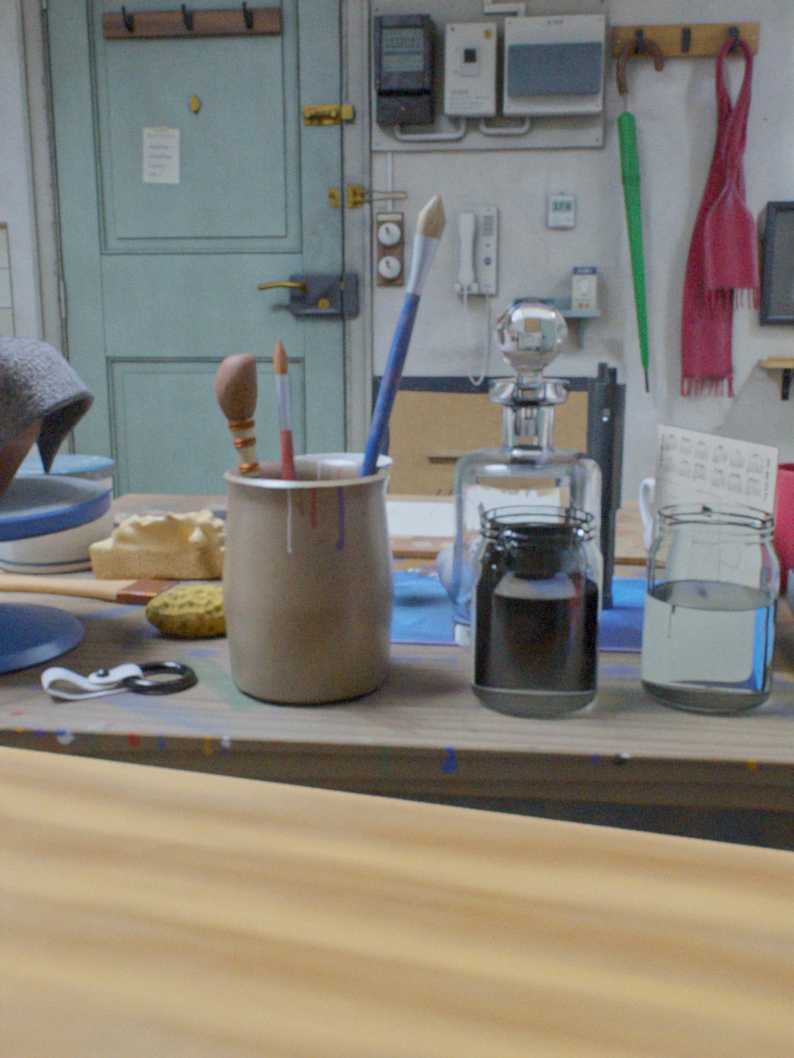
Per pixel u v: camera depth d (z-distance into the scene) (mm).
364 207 2774
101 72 2813
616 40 2629
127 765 157
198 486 3001
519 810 602
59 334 2938
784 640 716
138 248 2894
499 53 2665
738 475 668
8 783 150
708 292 2710
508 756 540
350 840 134
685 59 2636
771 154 2657
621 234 2735
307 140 2776
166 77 2790
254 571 582
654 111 2668
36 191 2870
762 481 642
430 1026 99
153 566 877
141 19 2748
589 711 588
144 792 147
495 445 2842
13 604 729
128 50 2787
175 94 2796
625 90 2613
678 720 574
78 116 2831
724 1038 97
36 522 623
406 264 2810
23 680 640
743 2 2596
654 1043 96
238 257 2857
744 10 2599
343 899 120
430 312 2828
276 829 137
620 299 2767
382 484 598
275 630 582
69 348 2959
